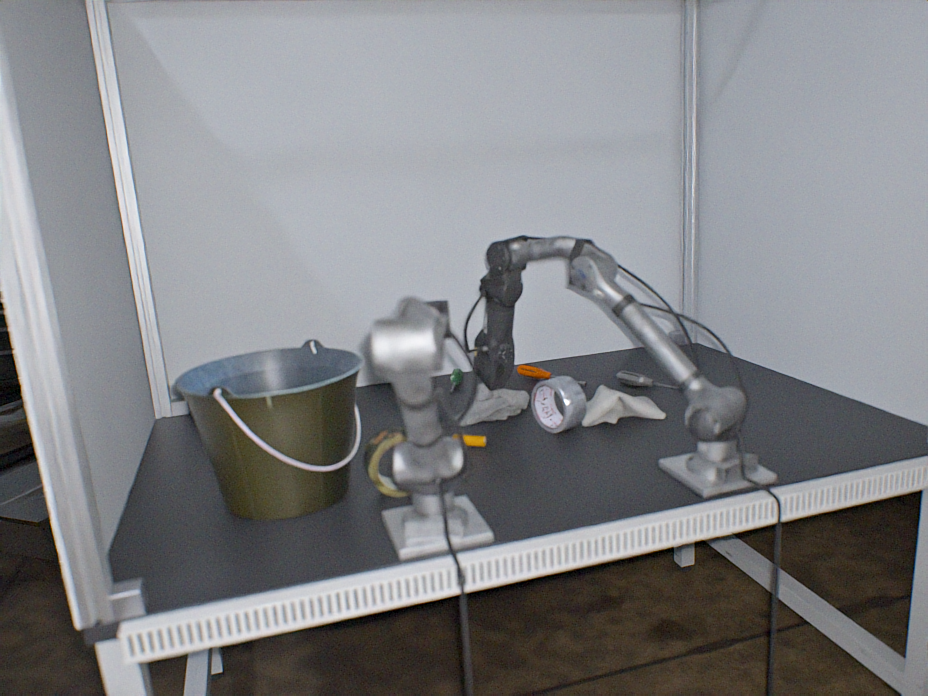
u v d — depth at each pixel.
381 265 1.977
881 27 1.478
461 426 1.669
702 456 1.313
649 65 2.069
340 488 1.324
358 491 1.363
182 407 1.872
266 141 1.828
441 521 1.137
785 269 1.845
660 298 1.482
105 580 0.987
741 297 2.029
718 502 1.237
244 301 1.896
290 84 1.815
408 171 1.943
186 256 1.833
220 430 1.210
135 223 1.747
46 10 1.248
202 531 1.243
